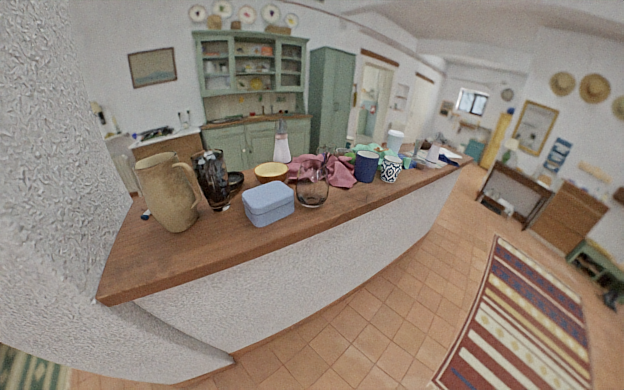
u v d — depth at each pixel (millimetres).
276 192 391
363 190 533
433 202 1126
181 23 1238
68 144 165
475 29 1760
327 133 2905
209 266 291
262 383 675
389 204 682
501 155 2111
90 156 234
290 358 813
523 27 1056
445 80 4604
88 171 226
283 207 391
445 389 596
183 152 1854
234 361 752
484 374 601
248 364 752
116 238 285
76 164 189
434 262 1435
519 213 1994
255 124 2178
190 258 285
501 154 2107
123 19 821
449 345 821
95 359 192
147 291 232
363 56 2808
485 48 2141
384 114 4091
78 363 158
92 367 192
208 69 1650
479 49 2244
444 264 1410
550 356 502
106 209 277
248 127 2148
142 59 1221
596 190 860
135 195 1994
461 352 761
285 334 933
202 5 1225
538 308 855
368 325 999
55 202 132
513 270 1261
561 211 1287
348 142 3607
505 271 1266
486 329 849
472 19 1528
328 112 2676
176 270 258
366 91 4755
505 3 702
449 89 4626
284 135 537
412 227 1120
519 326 788
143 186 247
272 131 2374
